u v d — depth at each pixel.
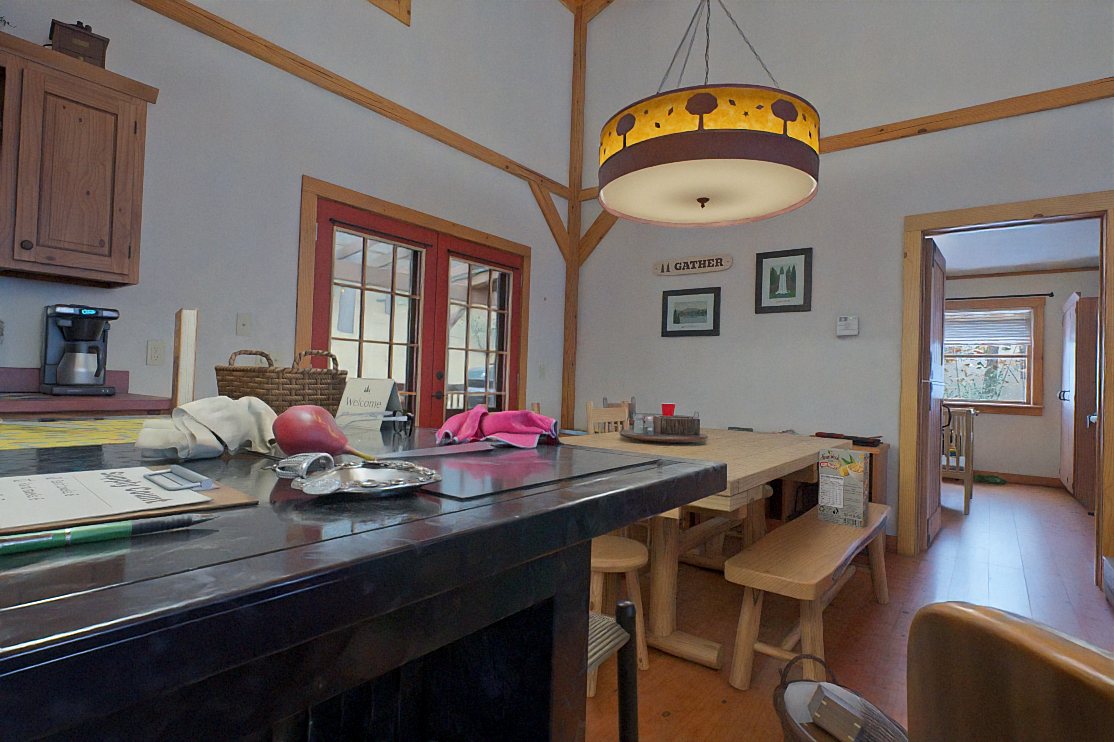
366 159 3.565
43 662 0.226
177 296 2.750
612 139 2.288
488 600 0.470
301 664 0.343
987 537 4.147
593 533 0.539
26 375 2.308
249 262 3.013
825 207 3.997
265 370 1.173
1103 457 3.098
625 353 4.930
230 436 0.697
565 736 0.560
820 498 2.539
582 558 0.579
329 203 3.371
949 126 3.540
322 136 3.329
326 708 0.607
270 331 3.106
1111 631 2.551
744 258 4.331
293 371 1.191
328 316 3.376
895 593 2.937
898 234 3.722
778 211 2.656
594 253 5.163
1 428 0.926
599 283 5.119
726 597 2.803
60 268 2.163
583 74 5.265
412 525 0.418
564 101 5.189
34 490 0.471
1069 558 3.679
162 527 0.378
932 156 3.624
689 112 2.040
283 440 0.658
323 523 0.416
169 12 2.667
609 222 5.039
